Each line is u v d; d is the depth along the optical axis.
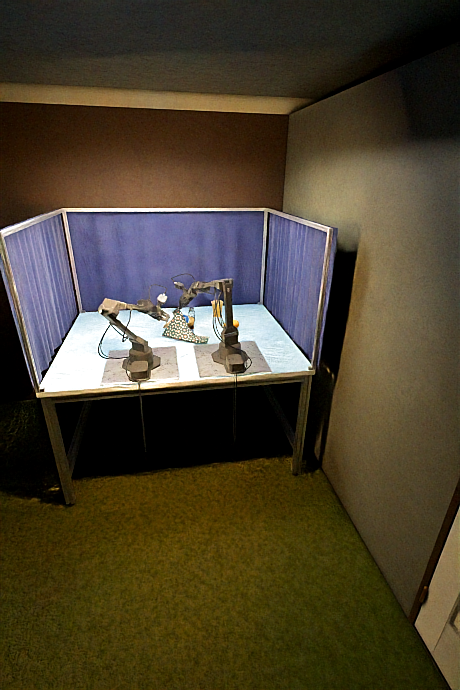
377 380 1.689
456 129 1.160
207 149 2.531
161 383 1.857
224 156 2.569
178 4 1.147
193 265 2.781
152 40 1.461
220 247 2.774
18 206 2.459
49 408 1.813
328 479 2.303
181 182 2.586
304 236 2.081
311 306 2.036
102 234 2.582
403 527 1.572
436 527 1.372
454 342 1.225
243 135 2.537
